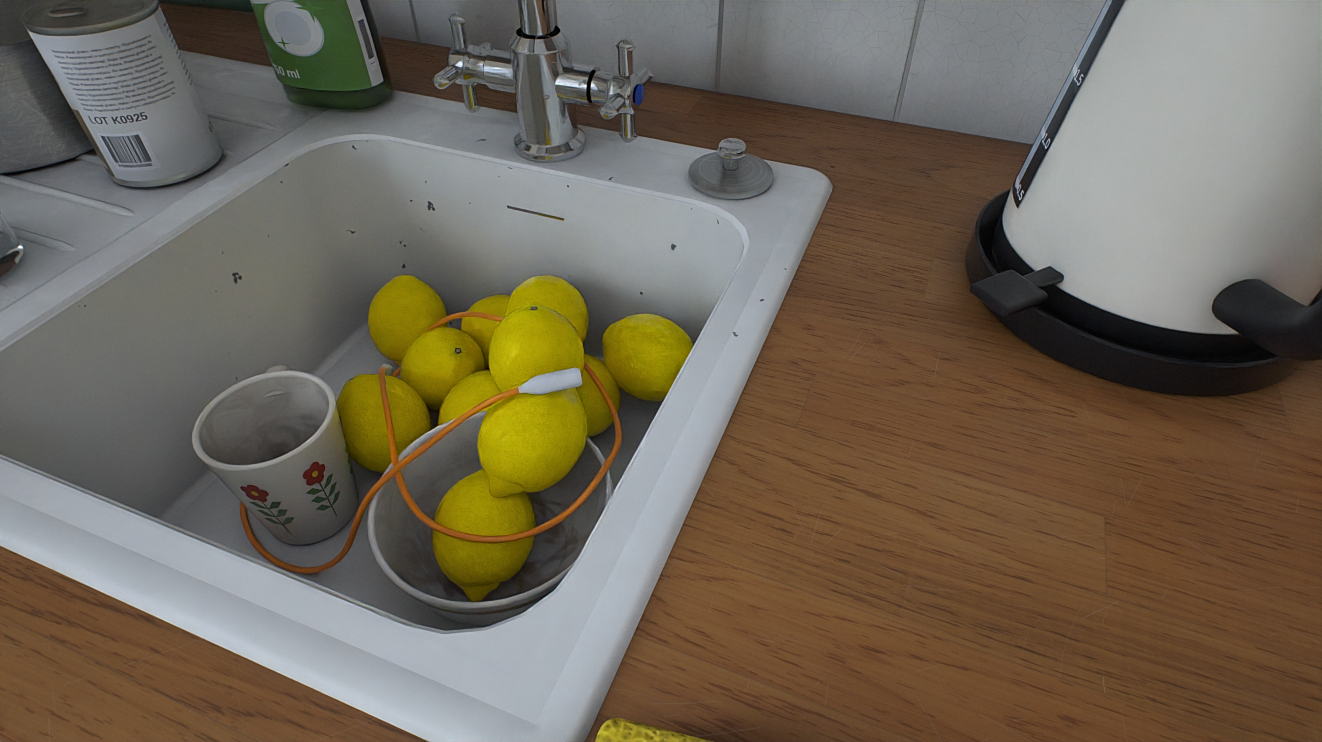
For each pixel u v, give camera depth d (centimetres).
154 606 29.3
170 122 51.2
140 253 46.7
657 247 54.2
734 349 39.9
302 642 28.2
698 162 53.2
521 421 42.5
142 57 48.3
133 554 31.0
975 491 33.7
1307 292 35.8
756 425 36.5
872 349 40.5
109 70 47.5
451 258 62.6
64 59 46.7
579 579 30.2
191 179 54.2
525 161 54.8
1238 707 26.8
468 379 52.1
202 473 53.9
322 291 61.0
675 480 33.6
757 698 27.1
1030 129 56.7
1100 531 32.2
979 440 35.9
